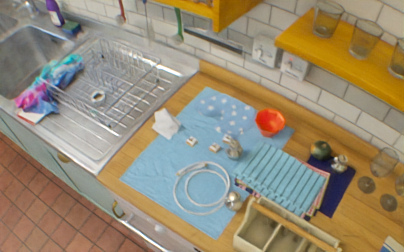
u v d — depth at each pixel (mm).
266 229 994
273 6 826
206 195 1022
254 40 936
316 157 1090
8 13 1335
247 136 1121
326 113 1101
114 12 1152
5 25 1434
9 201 1847
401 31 691
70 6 1236
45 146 1274
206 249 960
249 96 1196
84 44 1254
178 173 1029
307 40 695
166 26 1105
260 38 937
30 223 1813
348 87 952
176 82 1201
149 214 991
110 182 1006
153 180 1022
